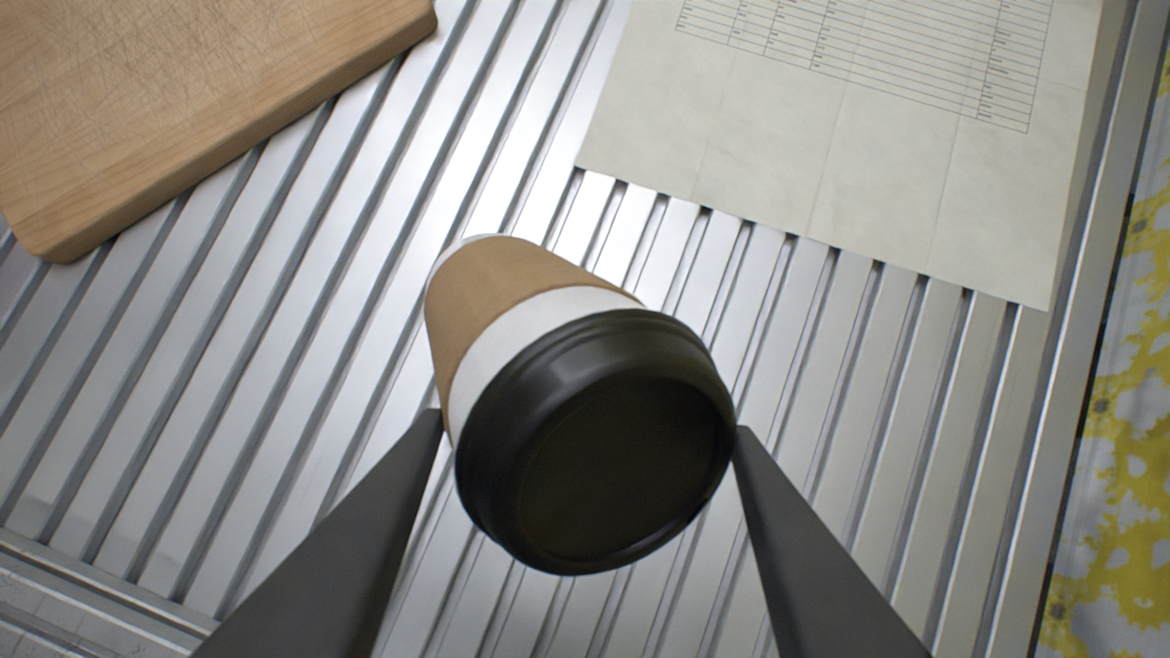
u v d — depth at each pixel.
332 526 0.098
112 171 0.368
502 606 0.353
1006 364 0.374
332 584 0.088
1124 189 0.398
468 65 0.411
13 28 0.388
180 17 0.391
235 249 0.382
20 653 0.297
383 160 0.396
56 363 0.366
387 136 0.399
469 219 0.389
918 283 0.396
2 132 0.373
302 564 0.091
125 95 0.379
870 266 0.385
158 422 0.365
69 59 0.384
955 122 0.406
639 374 0.102
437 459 0.357
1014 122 0.407
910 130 0.405
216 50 0.386
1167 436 0.311
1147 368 0.338
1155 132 0.401
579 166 0.396
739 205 0.392
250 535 0.348
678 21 0.419
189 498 0.351
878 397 0.368
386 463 0.112
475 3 0.435
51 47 0.385
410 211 0.390
